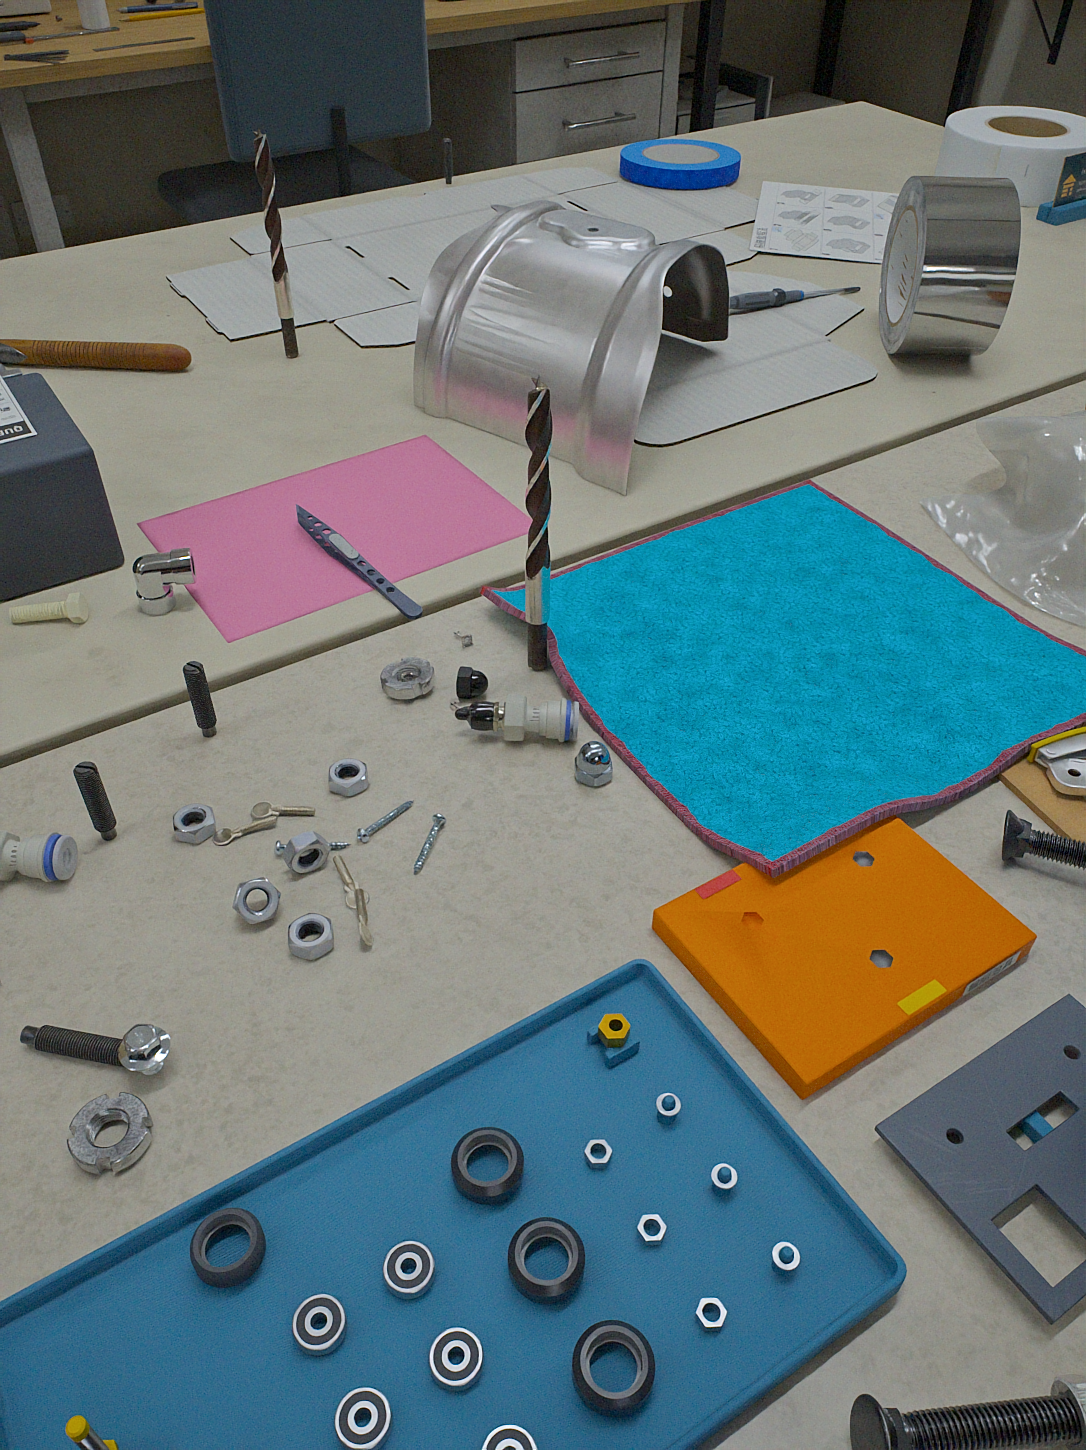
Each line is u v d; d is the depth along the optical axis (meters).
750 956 0.428
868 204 1.104
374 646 0.587
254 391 0.803
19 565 0.605
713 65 2.445
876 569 0.634
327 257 0.989
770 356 0.844
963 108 2.913
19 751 0.532
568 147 2.306
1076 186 1.068
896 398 0.800
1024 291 0.947
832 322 0.890
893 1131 0.378
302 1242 0.357
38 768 0.519
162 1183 0.374
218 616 0.605
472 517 0.680
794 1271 0.351
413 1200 0.367
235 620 0.602
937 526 0.675
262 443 0.747
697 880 0.471
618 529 0.671
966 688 0.553
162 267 0.977
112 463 0.726
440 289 0.752
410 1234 0.359
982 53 2.882
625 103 2.318
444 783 0.513
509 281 0.732
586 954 0.443
